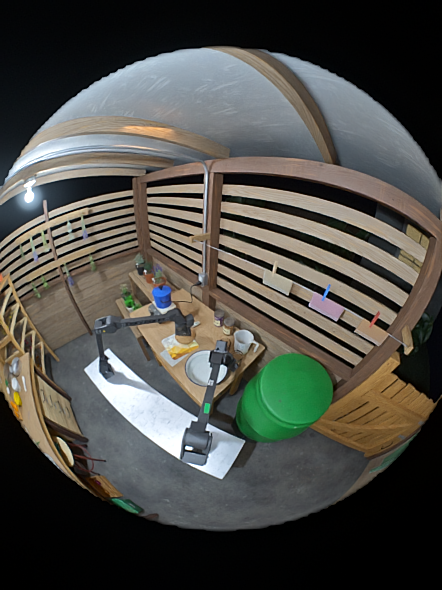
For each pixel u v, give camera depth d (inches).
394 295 19.01
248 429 29.50
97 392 50.86
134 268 87.86
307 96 5.89
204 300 57.36
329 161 17.14
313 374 27.28
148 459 32.79
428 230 8.54
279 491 22.07
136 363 68.66
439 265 8.00
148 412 30.85
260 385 26.51
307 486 20.70
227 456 23.65
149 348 77.23
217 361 26.42
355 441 28.29
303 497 15.13
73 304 62.73
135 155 35.58
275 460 35.69
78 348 67.04
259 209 33.63
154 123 17.04
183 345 42.94
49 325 54.99
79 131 8.83
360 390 25.31
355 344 27.78
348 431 31.12
